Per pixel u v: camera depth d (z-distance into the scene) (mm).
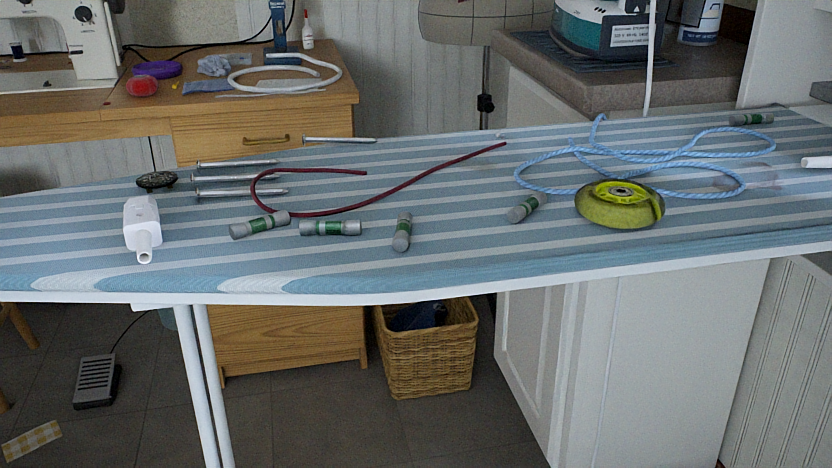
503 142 779
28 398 1722
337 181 695
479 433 1597
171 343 1923
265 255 558
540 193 630
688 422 1322
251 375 1794
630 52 1019
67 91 1475
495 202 646
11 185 1961
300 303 541
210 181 681
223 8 1867
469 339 1645
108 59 1530
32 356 1876
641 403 1270
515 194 662
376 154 763
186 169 729
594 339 1174
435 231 593
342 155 761
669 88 978
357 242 577
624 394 1250
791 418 1185
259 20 1900
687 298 1176
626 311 1161
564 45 1120
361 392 1730
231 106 1401
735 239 579
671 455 1356
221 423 811
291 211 633
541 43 1178
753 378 1275
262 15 1896
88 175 1994
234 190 653
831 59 924
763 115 838
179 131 1413
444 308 1951
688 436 1341
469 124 2172
